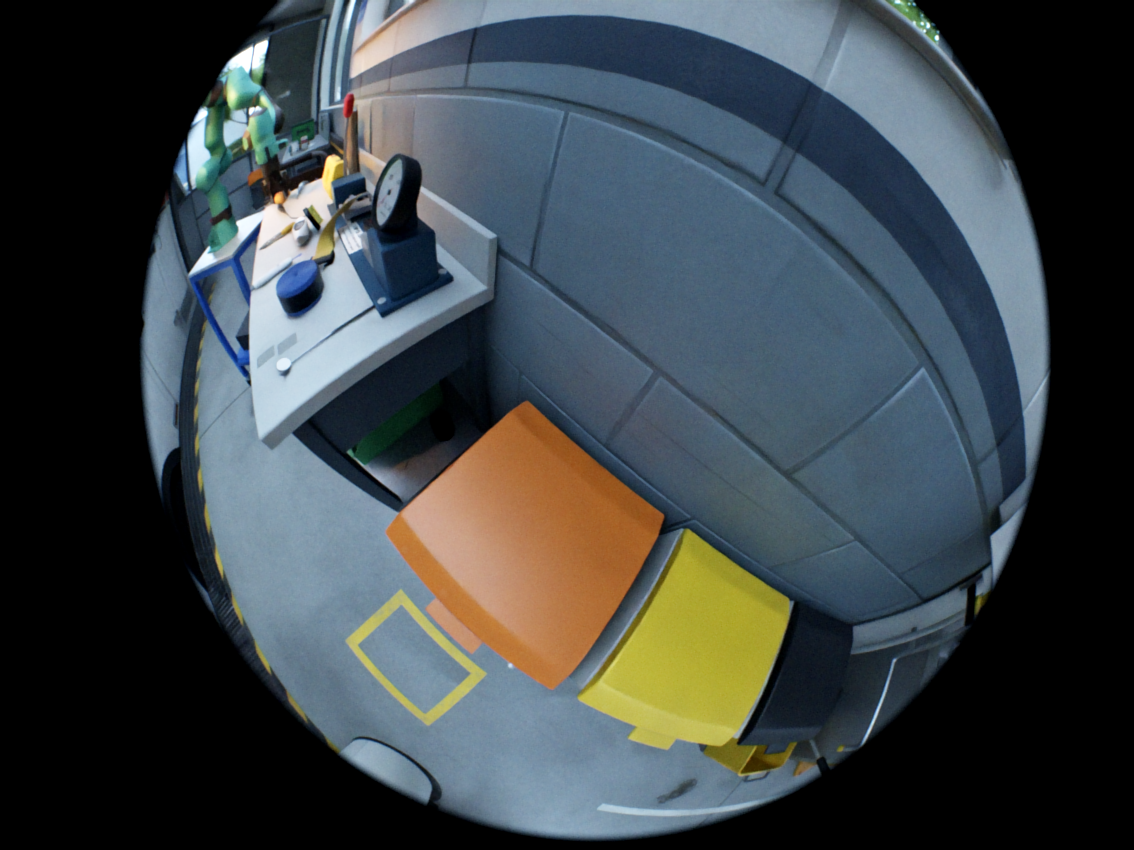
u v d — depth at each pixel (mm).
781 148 146
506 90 246
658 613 295
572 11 151
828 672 174
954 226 62
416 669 391
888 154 87
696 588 330
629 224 260
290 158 686
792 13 66
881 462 182
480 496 347
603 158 238
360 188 470
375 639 397
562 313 383
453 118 314
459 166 360
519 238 360
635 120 200
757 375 252
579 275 332
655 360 325
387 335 308
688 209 219
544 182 291
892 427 164
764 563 385
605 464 520
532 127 258
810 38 73
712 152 180
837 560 267
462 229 395
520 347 494
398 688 297
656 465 424
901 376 146
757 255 202
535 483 387
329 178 450
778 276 198
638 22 137
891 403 160
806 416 233
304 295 255
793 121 128
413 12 206
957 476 94
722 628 283
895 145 78
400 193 241
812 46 77
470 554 289
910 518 157
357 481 372
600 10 141
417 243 314
